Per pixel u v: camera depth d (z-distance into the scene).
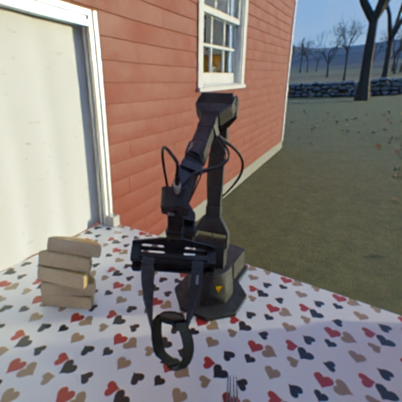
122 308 0.884
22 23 1.027
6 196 1.035
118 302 0.907
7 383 0.693
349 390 0.683
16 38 1.015
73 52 1.186
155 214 2.762
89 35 1.182
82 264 0.861
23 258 1.112
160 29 2.535
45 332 0.812
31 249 1.138
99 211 1.364
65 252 0.880
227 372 0.702
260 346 0.770
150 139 2.565
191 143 0.716
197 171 0.631
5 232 1.048
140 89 2.381
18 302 0.917
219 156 0.881
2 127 1.007
